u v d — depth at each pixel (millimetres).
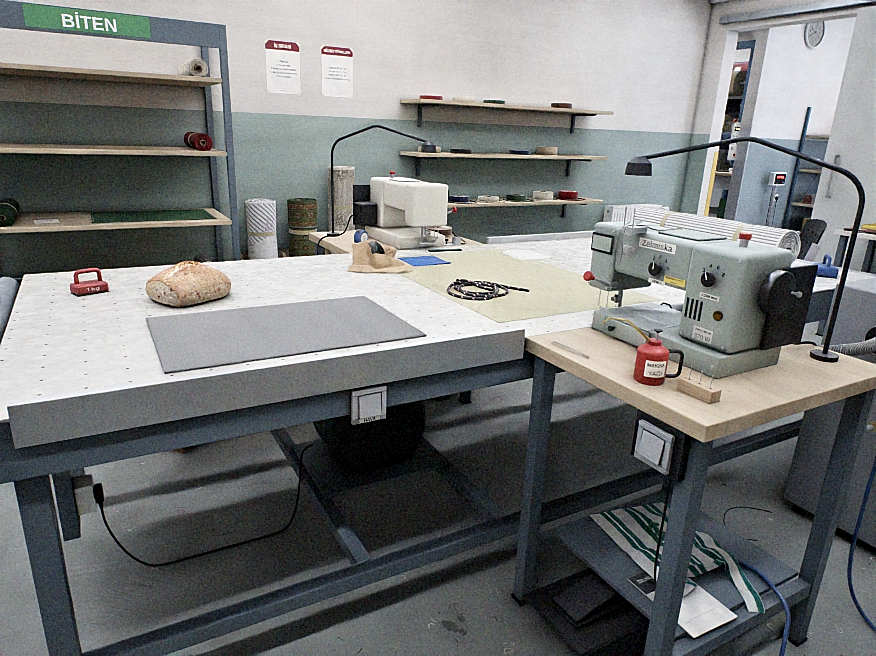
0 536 1950
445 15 4157
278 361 1318
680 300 1948
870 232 3972
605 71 4952
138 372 1232
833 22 7556
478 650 1591
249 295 1814
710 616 1445
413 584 1813
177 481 2284
